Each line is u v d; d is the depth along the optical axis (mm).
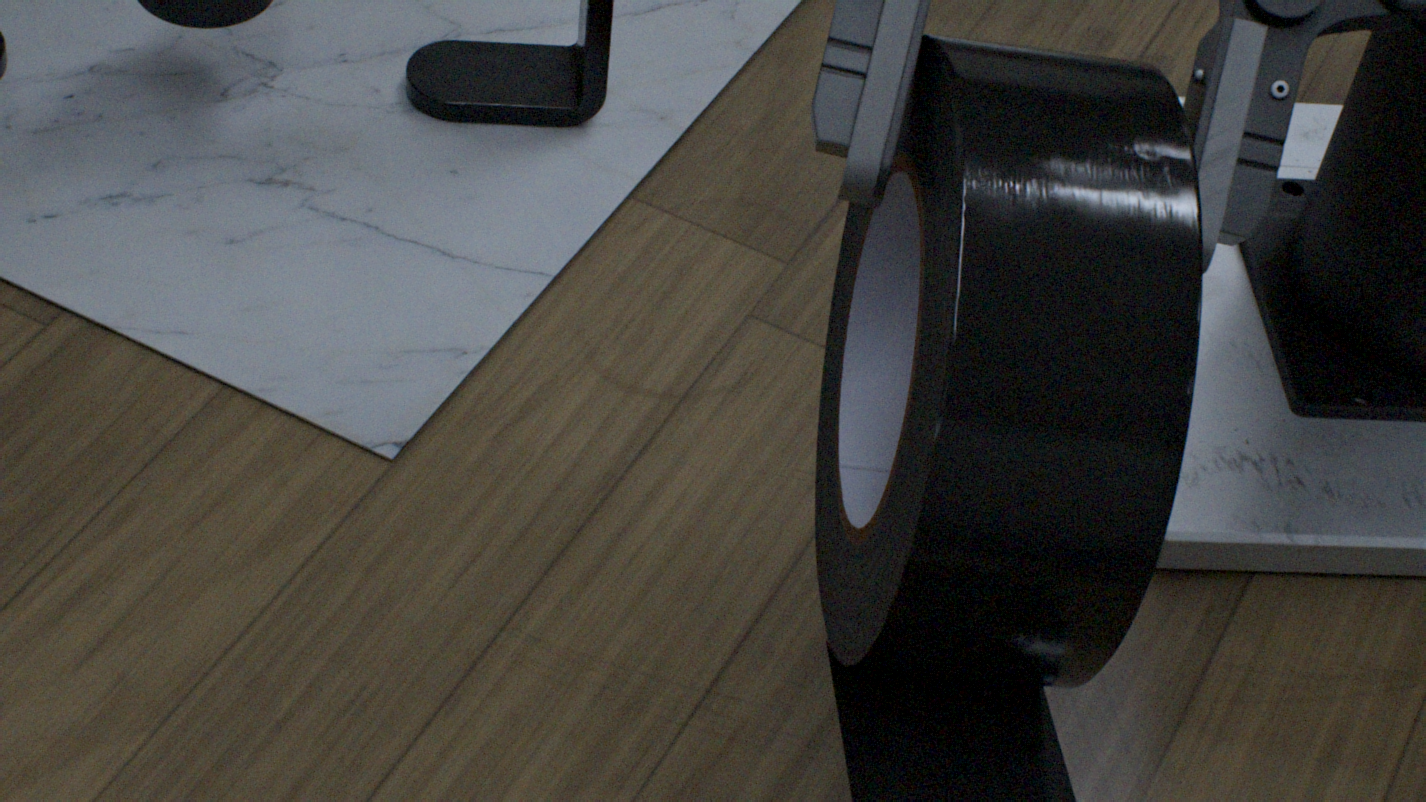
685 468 531
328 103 601
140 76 600
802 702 490
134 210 566
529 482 523
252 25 619
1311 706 505
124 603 488
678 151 606
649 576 509
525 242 574
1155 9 672
